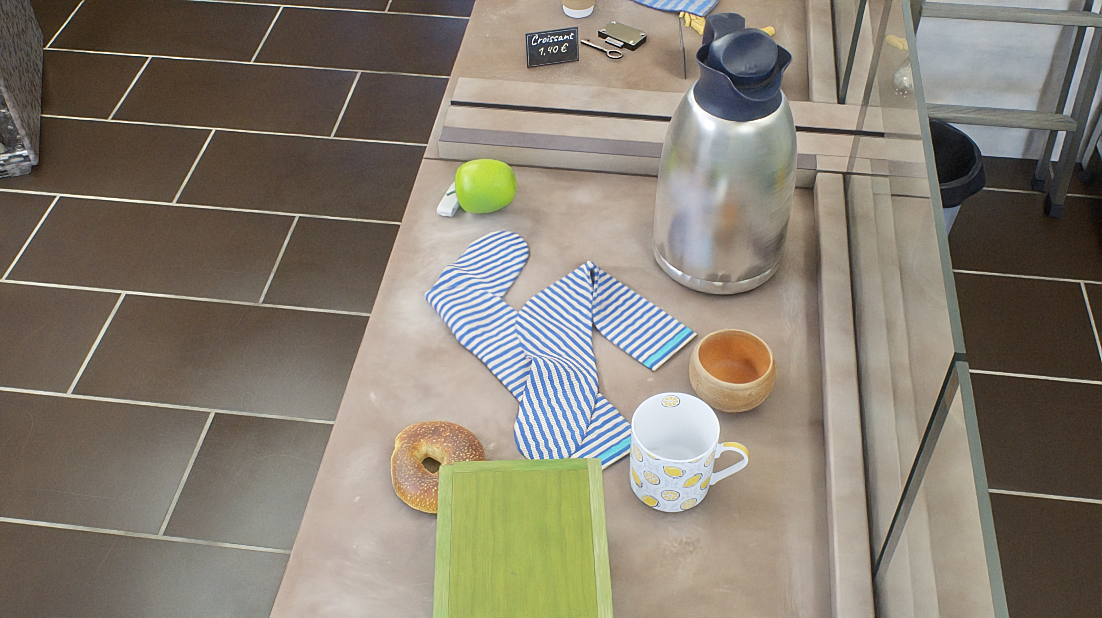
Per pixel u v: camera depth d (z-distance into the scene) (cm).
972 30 264.4
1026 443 225.5
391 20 334.7
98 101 308.0
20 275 261.2
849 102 148.9
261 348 244.9
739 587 103.0
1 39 271.4
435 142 148.6
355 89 310.8
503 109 148.4
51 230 271.9
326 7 340.1
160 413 232.7
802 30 166.3
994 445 225.2
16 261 264.7
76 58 322.4
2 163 280.1
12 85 272.7
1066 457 223.0
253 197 279.6
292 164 288.4
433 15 336.7
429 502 107.1
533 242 135.1
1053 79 270.7
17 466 223.7
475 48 163.8
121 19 336.4
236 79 314.5
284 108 305.0
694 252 124.1
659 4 171.0
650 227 136.8
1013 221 271.1
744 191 117.3
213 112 304.0
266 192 280.9
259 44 326.6
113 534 212.7
